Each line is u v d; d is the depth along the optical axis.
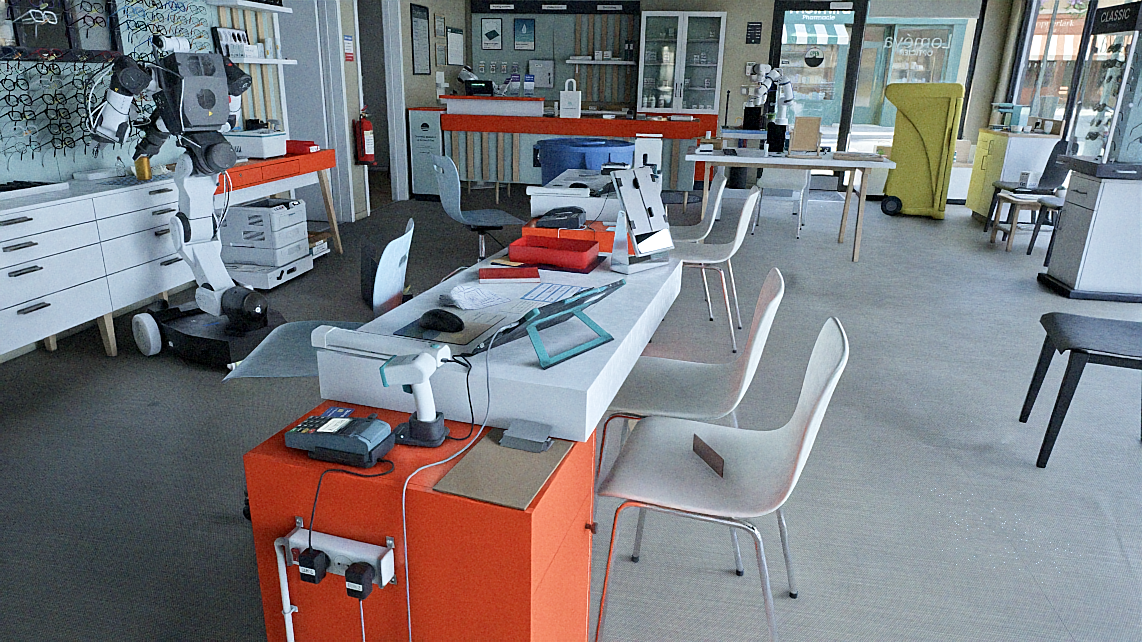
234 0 4.419
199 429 2.781
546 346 1.566
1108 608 1.932
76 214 3.144
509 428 1.389
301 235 4.828
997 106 7.152
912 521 2.296
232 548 2.096
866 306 4.486
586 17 8.959
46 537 2.127
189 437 2.720
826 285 4.928
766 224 6.962
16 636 1.757
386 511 1.249
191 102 3.079
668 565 2.064
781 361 3.579
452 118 7.450
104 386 3.136
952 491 2.470
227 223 4.573
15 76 3.276
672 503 1.537
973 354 3.727
